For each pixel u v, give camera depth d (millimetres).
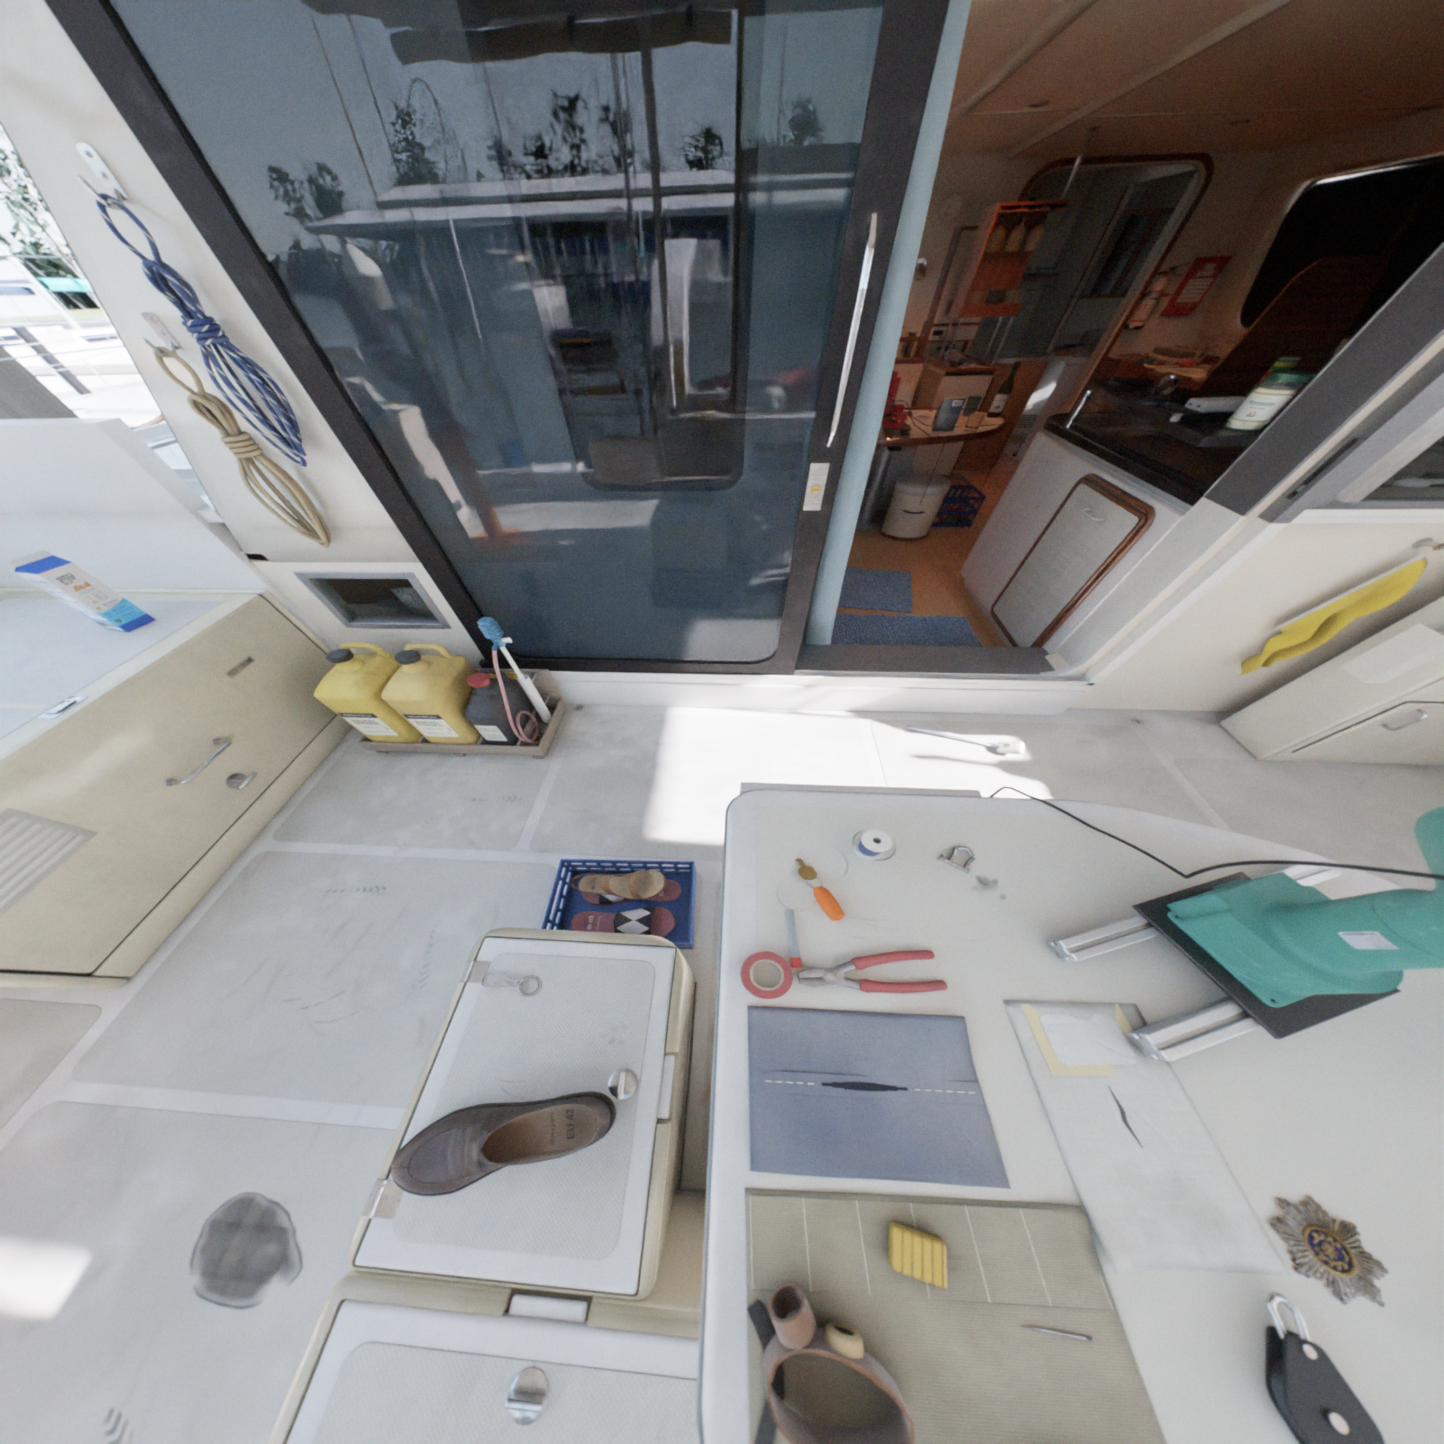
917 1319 384
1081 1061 506
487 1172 607
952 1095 487
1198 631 1458
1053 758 1655
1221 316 2918
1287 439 1044
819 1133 468
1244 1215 422
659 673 1735
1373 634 1429
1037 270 3757
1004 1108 481
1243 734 1669
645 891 1219
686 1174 912
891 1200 434
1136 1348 373
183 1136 972
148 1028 1118
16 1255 857
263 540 1357
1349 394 940
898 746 1716
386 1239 590
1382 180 2099
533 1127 647
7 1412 736
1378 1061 501
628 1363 517
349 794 1621
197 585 1506
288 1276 830
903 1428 337
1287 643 1412
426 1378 513
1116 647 1522
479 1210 605
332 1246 855
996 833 716
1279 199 2478
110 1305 811
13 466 1179
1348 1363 365
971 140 2296
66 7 598
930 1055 512
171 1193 911
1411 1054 505
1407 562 1170
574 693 1862
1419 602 1317
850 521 1395
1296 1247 407
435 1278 571
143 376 999
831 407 945
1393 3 1221
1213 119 2002
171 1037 1103
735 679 1734
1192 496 1257
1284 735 1545
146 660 1214
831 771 1639
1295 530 1153
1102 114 1933
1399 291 875
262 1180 921
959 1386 361
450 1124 644
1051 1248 410
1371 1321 379
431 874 1392
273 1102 1010
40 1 616
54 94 681
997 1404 355
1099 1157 453
